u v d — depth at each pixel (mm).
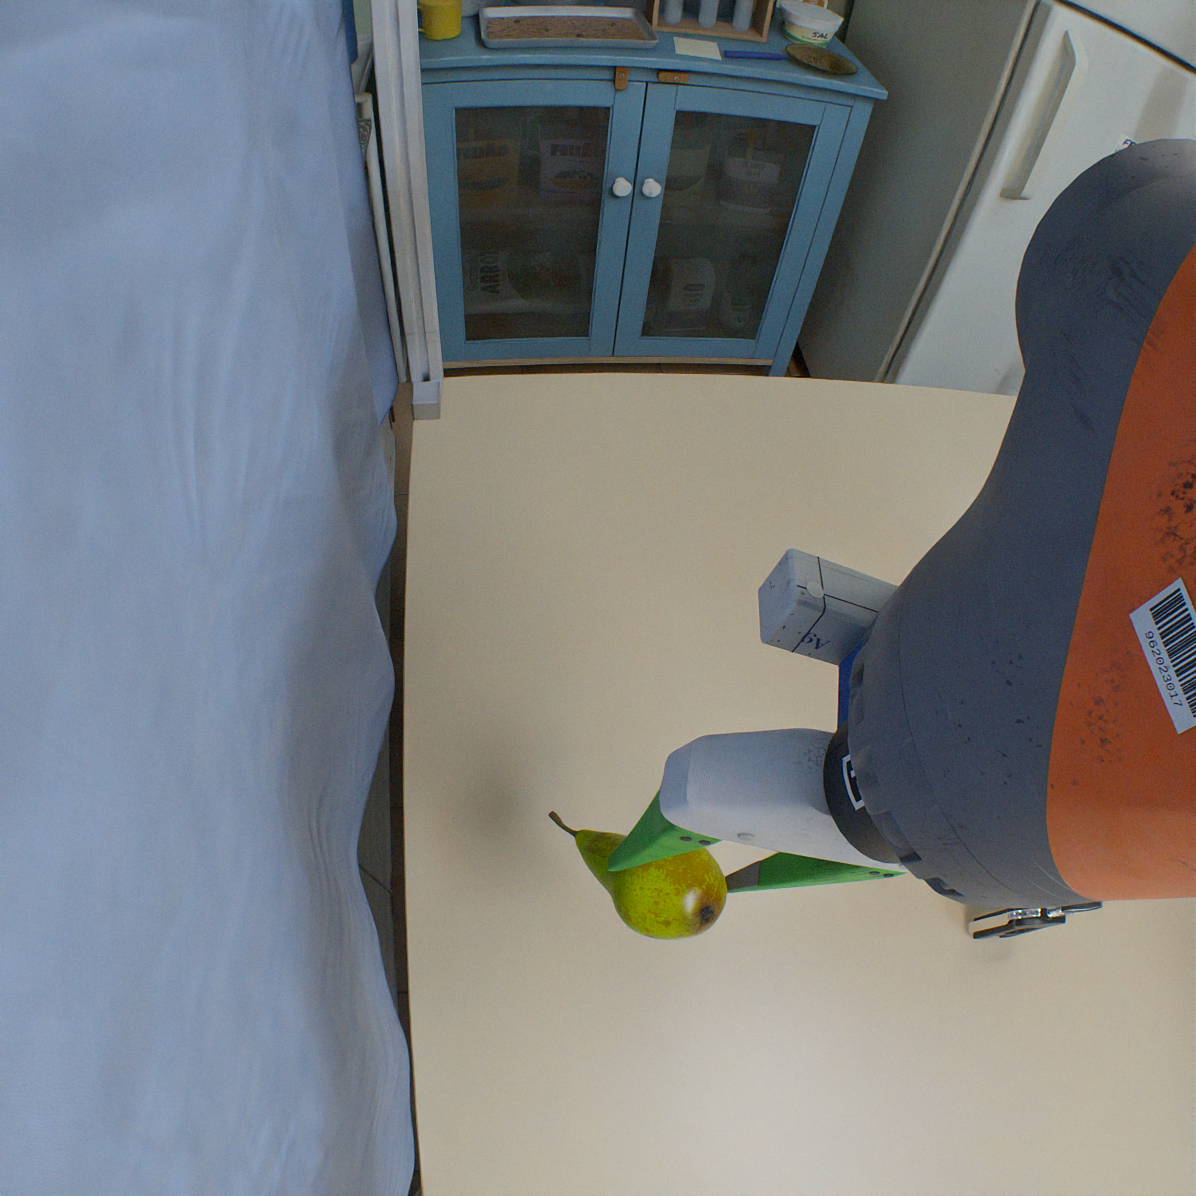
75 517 172
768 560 723
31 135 133
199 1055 178
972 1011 537
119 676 181
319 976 333
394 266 1802
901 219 1225
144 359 227
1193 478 81
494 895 581
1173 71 654
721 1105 509
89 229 176
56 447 163
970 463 793
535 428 781
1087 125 797
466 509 735
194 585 276
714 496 752
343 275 467
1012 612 126
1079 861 124
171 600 249
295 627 418
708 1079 519
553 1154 490
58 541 158
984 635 136
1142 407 90
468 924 570
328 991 343
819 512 750
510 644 676
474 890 582
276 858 304
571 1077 519
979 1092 503
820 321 1671
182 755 218
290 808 383
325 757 490
